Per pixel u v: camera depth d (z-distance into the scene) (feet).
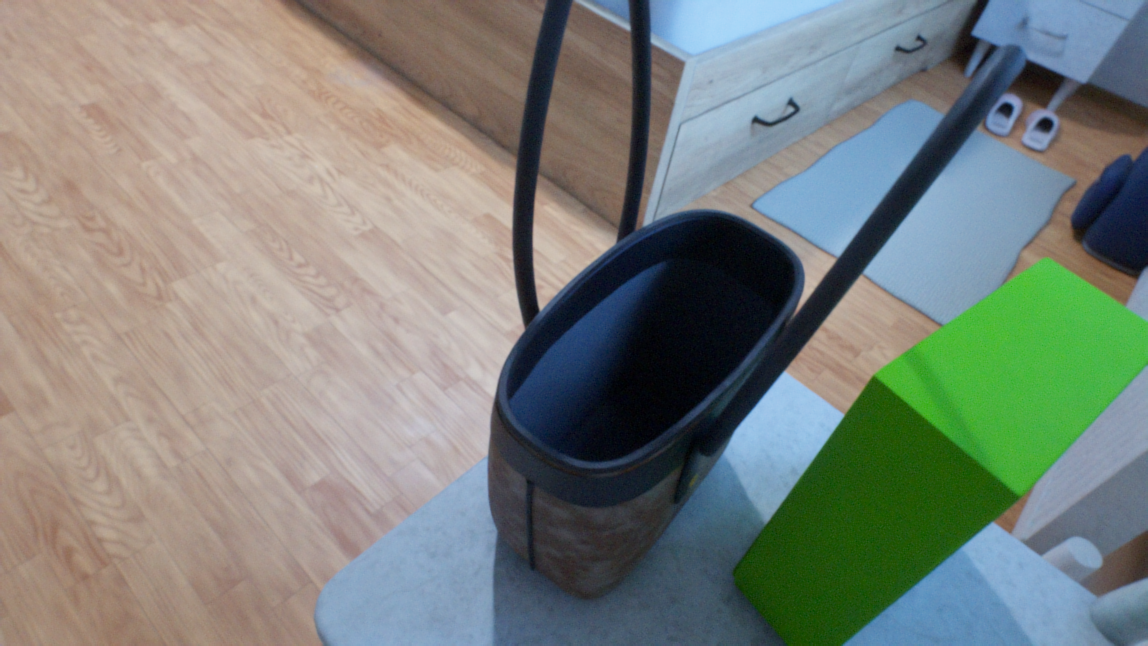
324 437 3.324
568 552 1.241
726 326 1.633
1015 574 1.675
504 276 4.321
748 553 1.426
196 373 3.450
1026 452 0.949
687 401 1.805
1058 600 1.646
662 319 1.724
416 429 3.442
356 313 3.902
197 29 5.771
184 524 2.925
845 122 6.622
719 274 1.584
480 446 3.437
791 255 1.425
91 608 2.645
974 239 5.527
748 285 1.543
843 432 1.092
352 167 4.827
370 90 5.568
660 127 4.163
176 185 4.388
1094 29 6.849
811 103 5.666
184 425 3.242
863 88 6.454
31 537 2.785
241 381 3.462
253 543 2.919
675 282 1.641
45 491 2.921
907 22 6.262
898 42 6.413
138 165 4.459
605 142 4.535
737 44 4.226
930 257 5.246
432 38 5.271
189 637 2.633
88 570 2.736
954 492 0.969
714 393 1.098
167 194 4.316
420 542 1.478
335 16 6.064
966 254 5.355
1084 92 8.111
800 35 4.723
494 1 4.626
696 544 1.586
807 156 6.036
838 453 1.118
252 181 4.541
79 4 5.727
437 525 1.511
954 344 1.083
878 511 1.096
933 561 1.045
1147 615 1.508
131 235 4.023
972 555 1.692
